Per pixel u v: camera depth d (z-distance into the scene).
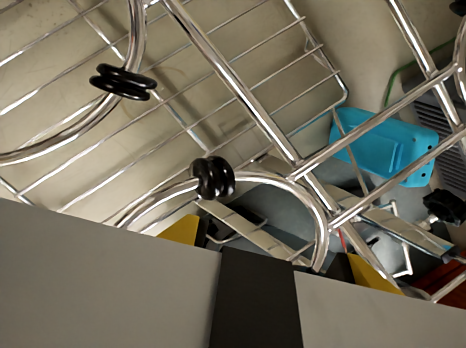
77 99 0.535
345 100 0.623
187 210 0.635
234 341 0.051
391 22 0.641
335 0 0.600
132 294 0.057
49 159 0.548
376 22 0.632
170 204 0.624
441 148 0.274
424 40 0.670
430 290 0.825
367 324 0.063
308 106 0.643
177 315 0.055
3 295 0.051
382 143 0.577
